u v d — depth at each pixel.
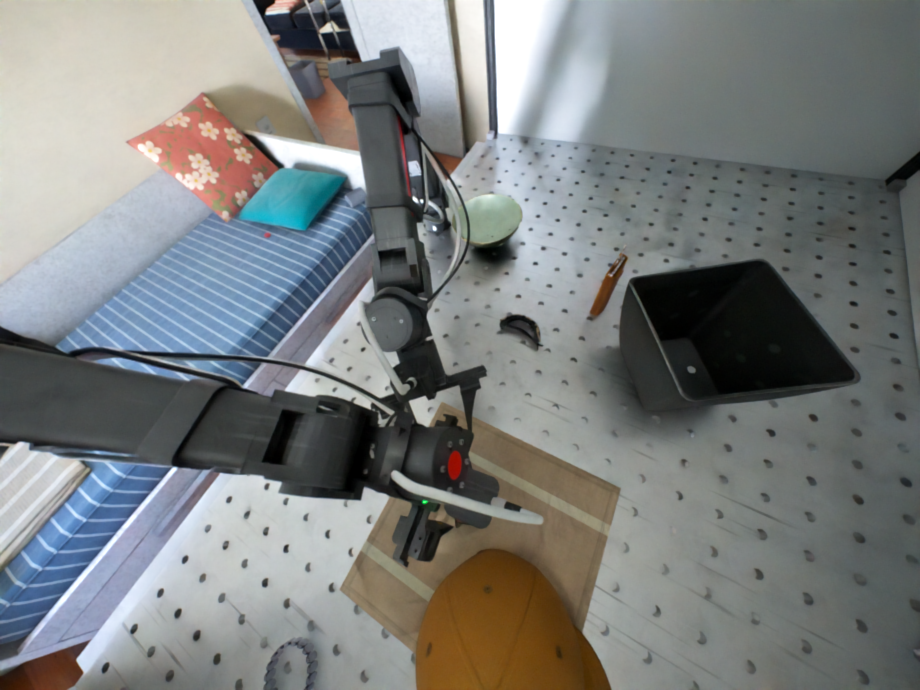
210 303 1.194
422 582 0.427
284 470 0.199
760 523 0.403
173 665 0.425
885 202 0.614
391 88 0.343
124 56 1.150
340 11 3.225
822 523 0.394
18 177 1.049
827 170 0.666
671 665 0.354
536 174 0.818
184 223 1.460
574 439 0.487
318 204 1.294
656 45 0.630
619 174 0.769
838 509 0.398
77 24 1.040
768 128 0.654
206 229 1.448
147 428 0.186
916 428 0.427
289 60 3.841
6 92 0.974
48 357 0.182
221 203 1.398
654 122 0.737
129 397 0.188
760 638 0.354
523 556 0.424
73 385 0.181
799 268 0.571
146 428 0.185
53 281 1.175
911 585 0.356
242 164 1.414
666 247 0.639
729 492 0.424
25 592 0.808
